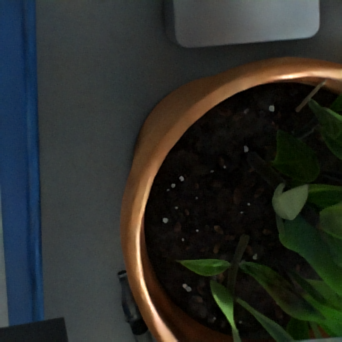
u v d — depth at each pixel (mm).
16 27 447
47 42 457
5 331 54
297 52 485
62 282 493
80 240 488
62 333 53
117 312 504
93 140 475
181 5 438
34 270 438
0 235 471
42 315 437
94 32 461
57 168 475
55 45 458
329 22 485
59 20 455
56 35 457
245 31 448
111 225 490
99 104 471
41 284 433
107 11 459
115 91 471
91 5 457
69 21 457
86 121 472
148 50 469
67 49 460
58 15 455
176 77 476
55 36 457
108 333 506
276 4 447
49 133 470
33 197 421
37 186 419
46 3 452
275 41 481
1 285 479
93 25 460
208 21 443
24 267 481
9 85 454
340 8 484
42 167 474
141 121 478
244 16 446
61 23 456
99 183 482
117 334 507
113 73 468
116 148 479
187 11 439
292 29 452
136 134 479
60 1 453
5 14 444
